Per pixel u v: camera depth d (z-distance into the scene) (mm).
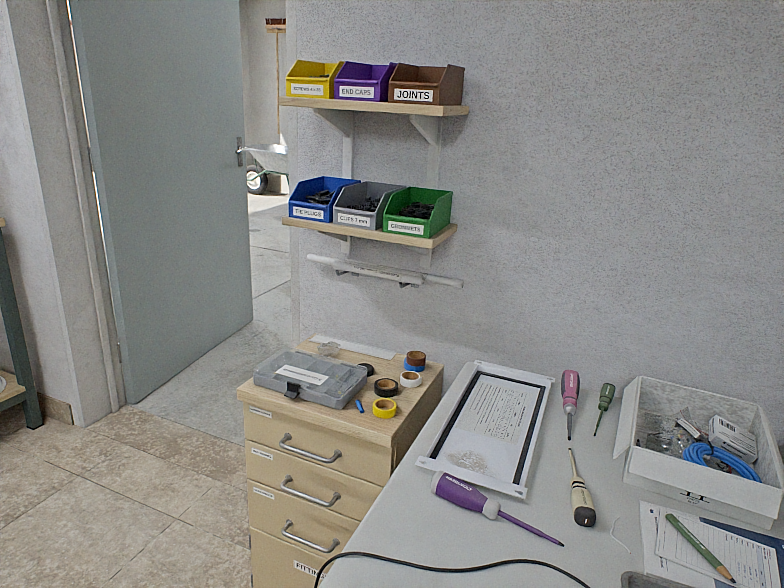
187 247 2506
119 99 1993
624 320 1162
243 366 2693
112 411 2265
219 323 2864
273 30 6458
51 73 1777
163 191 2293
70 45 1818
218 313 2840
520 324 1263
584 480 900
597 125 1067
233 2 2573
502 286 1252
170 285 2429
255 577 1403
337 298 1455
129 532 1678
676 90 996
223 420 2254
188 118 2380
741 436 968
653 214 1075
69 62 1826
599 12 1008
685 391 1066
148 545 1635
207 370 2638
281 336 3036
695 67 974
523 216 1182
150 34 2094
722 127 985
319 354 1363
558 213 1150
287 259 4392
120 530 1684
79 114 1892
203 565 1576
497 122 1143
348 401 1155
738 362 1096
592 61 1037
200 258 2616
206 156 2544
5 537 1640
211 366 2677
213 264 2729
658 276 1107
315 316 1505
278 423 1193
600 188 1100
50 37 1754
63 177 1880
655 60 995
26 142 1774
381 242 1347
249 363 2724
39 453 2006
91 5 1821
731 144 987
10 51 1674
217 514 1763
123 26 1963
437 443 968
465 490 818
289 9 1257
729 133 983
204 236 2621
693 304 1096
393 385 1215
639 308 1142
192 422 2231
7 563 1555
